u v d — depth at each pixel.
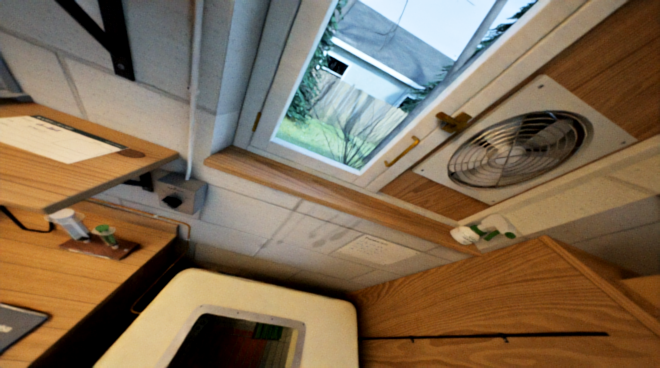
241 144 0.387
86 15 0.178
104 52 0.226
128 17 0.198
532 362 0.323
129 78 0.240
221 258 0.703
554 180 0.395
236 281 0.505
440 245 0.478
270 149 0.391
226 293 0.473
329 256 0.594
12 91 0.266
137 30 0.206
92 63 0.236
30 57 0.238
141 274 0.545
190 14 0.192
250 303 0.477
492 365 0.360
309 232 0.495
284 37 0.251
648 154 0.319
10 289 0.354
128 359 0.332
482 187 0.438
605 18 0.221
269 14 0.235
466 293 0.464
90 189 0.215
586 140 0.324
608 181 0.350
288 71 0.281
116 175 0.241
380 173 0.410
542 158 0.356
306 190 0.364
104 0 0.186
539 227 0.398
